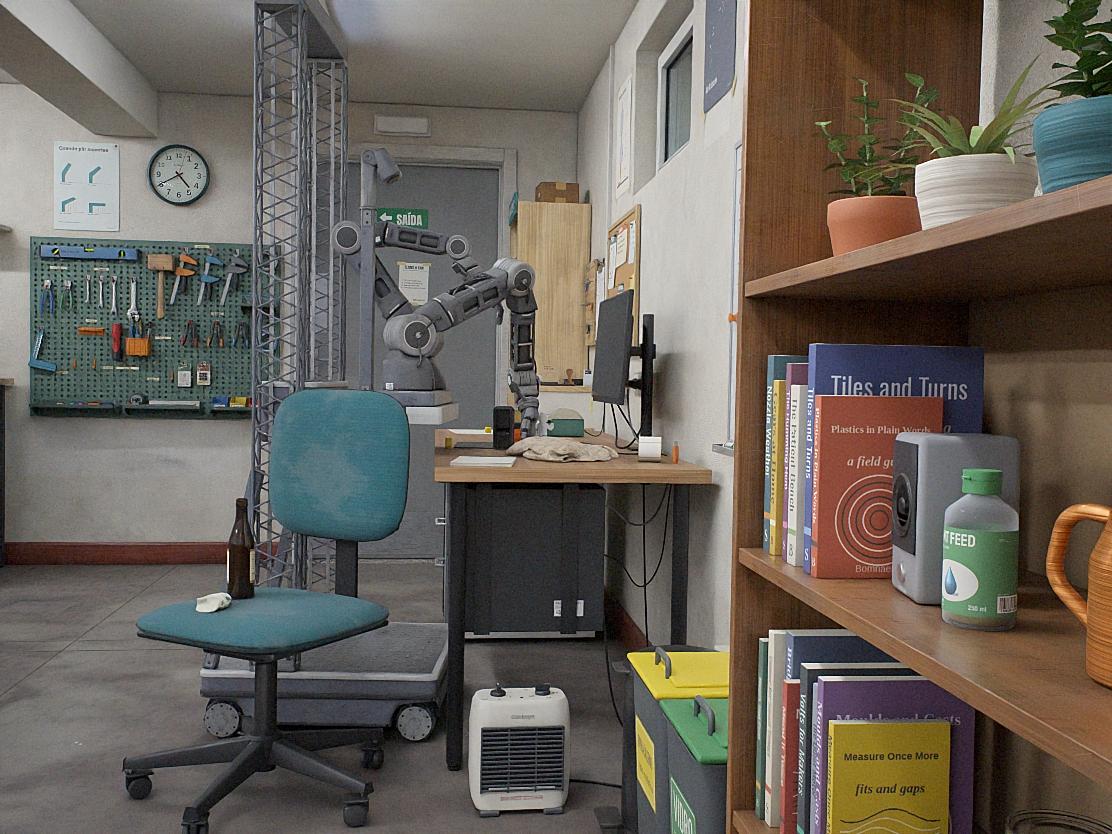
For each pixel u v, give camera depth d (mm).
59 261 5246
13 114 5222
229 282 5315
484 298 3019
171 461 5357
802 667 1208
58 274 5248
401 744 2819
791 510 1239
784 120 1346
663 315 3371
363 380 3060
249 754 2379
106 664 3540
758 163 1345
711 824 1540
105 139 5271
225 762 2444
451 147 5440
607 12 4011
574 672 3530
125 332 5291
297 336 2788
